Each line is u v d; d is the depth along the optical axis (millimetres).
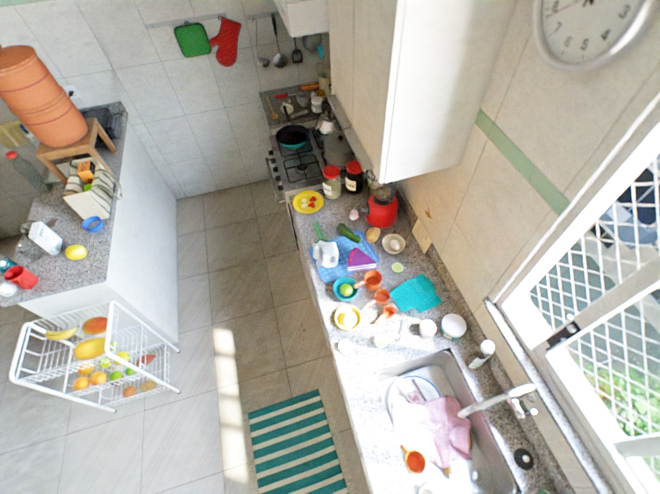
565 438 990
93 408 2111
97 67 2154
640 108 604
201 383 2177
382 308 1497
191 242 2853
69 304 1689
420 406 1419
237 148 2909
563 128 766
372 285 1503
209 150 2848
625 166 676
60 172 1895
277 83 2562
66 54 2055
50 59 2053
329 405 2073
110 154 2118
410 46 812
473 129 1087
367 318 1472
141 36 2090
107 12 1955
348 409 1293
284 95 2502
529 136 868
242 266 2693
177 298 2540
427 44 821
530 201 922
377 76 945
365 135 1187
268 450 1942
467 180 1193
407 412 1410
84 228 1706
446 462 1303
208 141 2780
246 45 2297
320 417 2033
